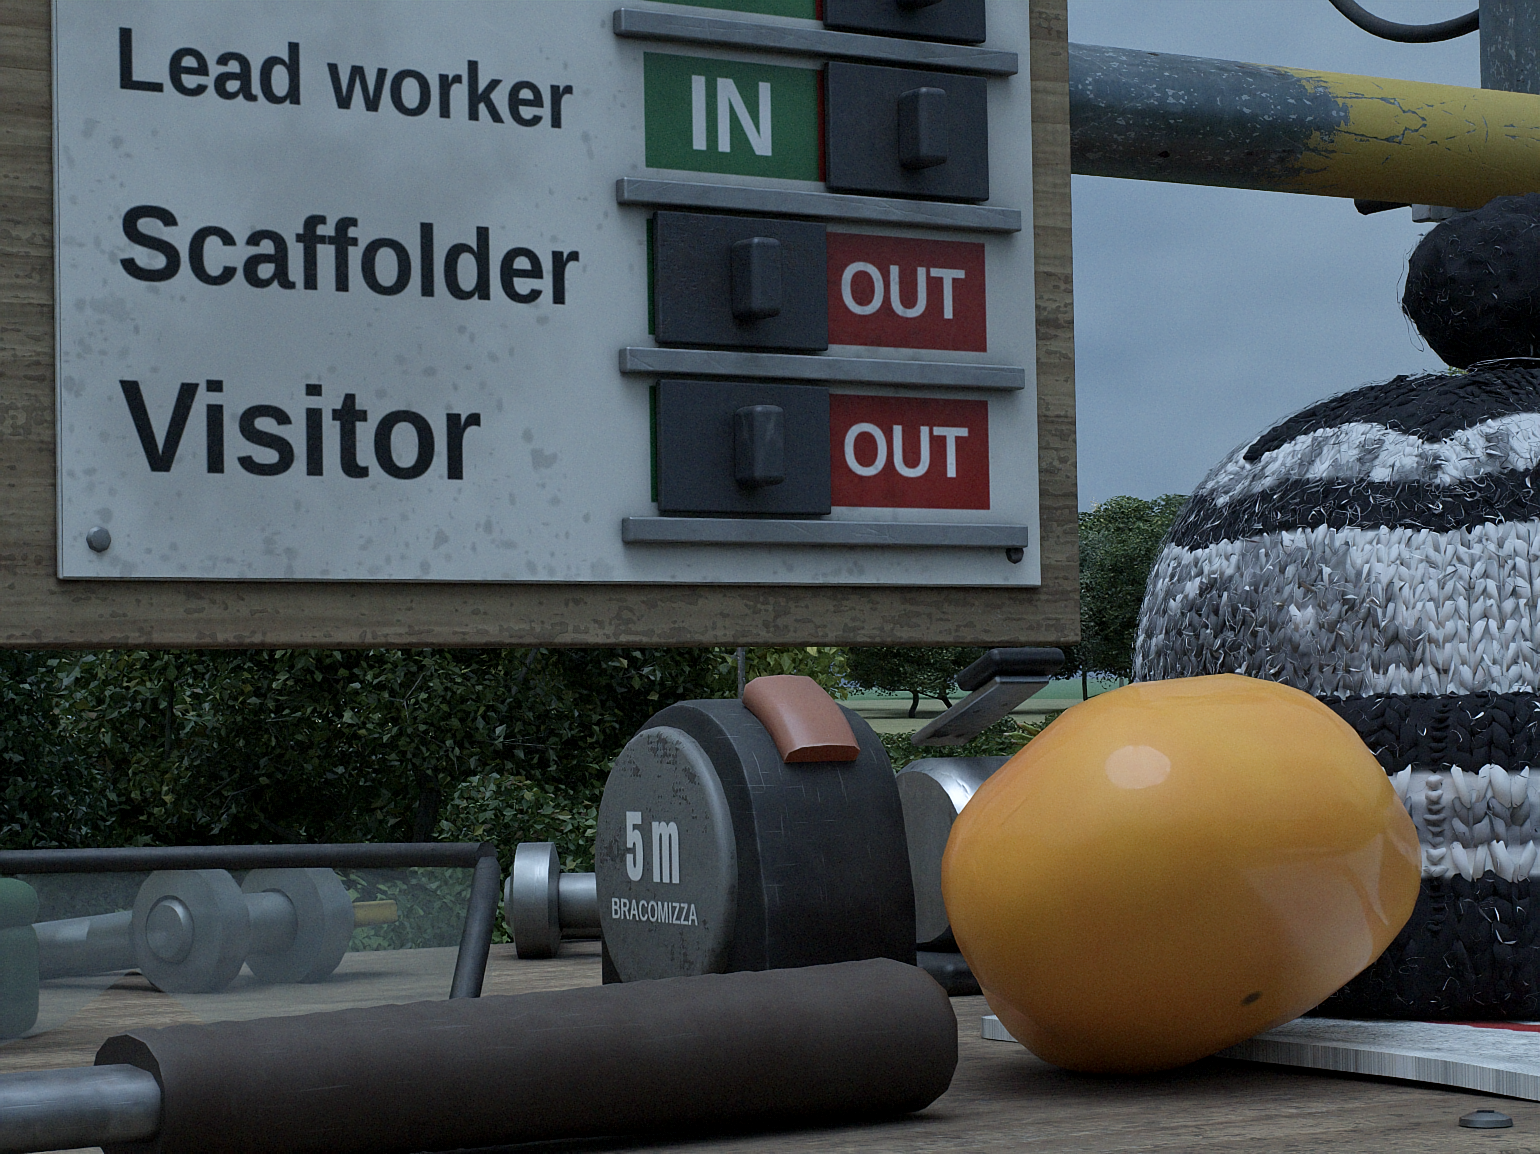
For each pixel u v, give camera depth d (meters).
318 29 1.070
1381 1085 0.598
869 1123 0.554
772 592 1.155
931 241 1.192
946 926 0.835
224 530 1.046
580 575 1.111
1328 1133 0.531
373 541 1.072
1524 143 1.379
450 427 1.088
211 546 1.043
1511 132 1.376
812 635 1.163
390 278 1.079
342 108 1.073
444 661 48.833
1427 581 0.673
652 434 1.128
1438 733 0.658
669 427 1.126
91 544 1.021
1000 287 1.207
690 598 1.137
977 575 1.196
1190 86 1.289
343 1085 0.493
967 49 1.197
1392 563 0.677
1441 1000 0.655
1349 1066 0.606
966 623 1.197
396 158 1.082
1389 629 0.673
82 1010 0.813
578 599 1.115
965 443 1.196
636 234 1.128
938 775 0.840
